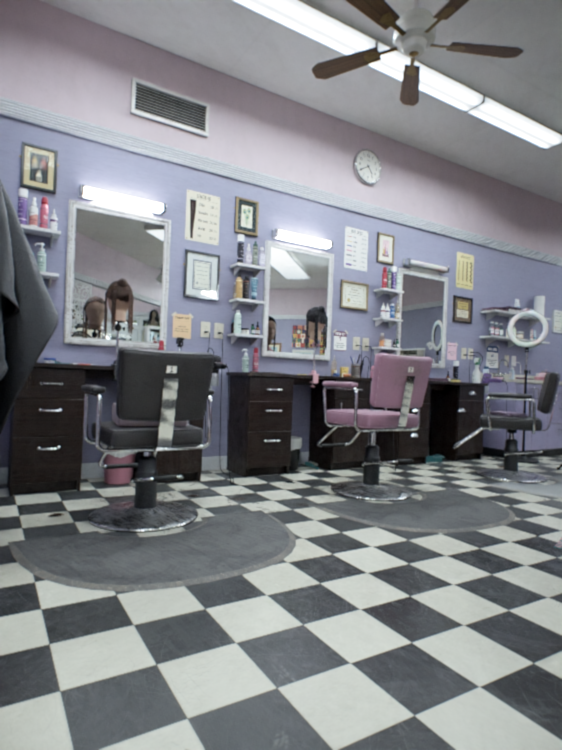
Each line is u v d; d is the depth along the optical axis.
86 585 1.779
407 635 1.527
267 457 3.903
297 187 4.471
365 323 4.938
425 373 3.342
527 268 6.315
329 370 4.713
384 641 1.485
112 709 1.142
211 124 4.060
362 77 4.092
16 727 1.077
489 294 5.932
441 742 1.080
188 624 1.539
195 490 3.333
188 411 2.502
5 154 3.305
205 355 2.507
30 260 1.669
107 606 1.638
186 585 1.819
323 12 3.384
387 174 5.064
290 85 4.240
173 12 3.454
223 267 4.130
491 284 5.949
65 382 3.133
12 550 2.099
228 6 3.377
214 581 1.868
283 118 4.415
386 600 1.764
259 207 4.300
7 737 1.047
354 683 1.274
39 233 3.352
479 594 1.850
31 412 3.036
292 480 3.789
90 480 3.518
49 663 1.311
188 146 3.960
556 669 1.380
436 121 4.727
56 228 3.348
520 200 6.220
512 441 4.317
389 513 2.901
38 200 3.408
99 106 3.608
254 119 4.264
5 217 1.566
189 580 1.848
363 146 4.895
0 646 1.384
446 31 3.534
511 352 6.167
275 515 2.799
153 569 1.932
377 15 2.684
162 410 2.408
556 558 2.283
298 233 4.512
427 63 3.887
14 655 1.343
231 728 1.095
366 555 2.213
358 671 1.327
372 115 4.662
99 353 3.626
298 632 1.517
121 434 2.404
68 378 3.142
